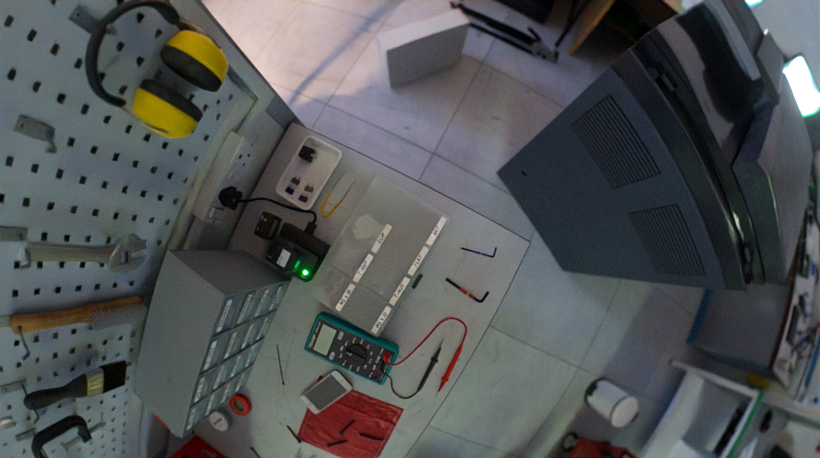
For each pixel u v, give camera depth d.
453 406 1.365
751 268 0.349
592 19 1.143
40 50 0.091
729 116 0.339
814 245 0.582
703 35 0.325
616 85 0.479
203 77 0.264
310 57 1.482
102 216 0.268
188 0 0.233
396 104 1.452
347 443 0.612
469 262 0.630
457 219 0.635
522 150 1.033
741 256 0.364
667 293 1.361
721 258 0.418
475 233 0.633
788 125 0.246
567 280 1.386
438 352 0.608
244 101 0.478
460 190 1.422
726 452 0.568
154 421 0.542
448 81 1.454
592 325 1.368
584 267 1.119
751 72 0.344
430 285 0.629
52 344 0.204
